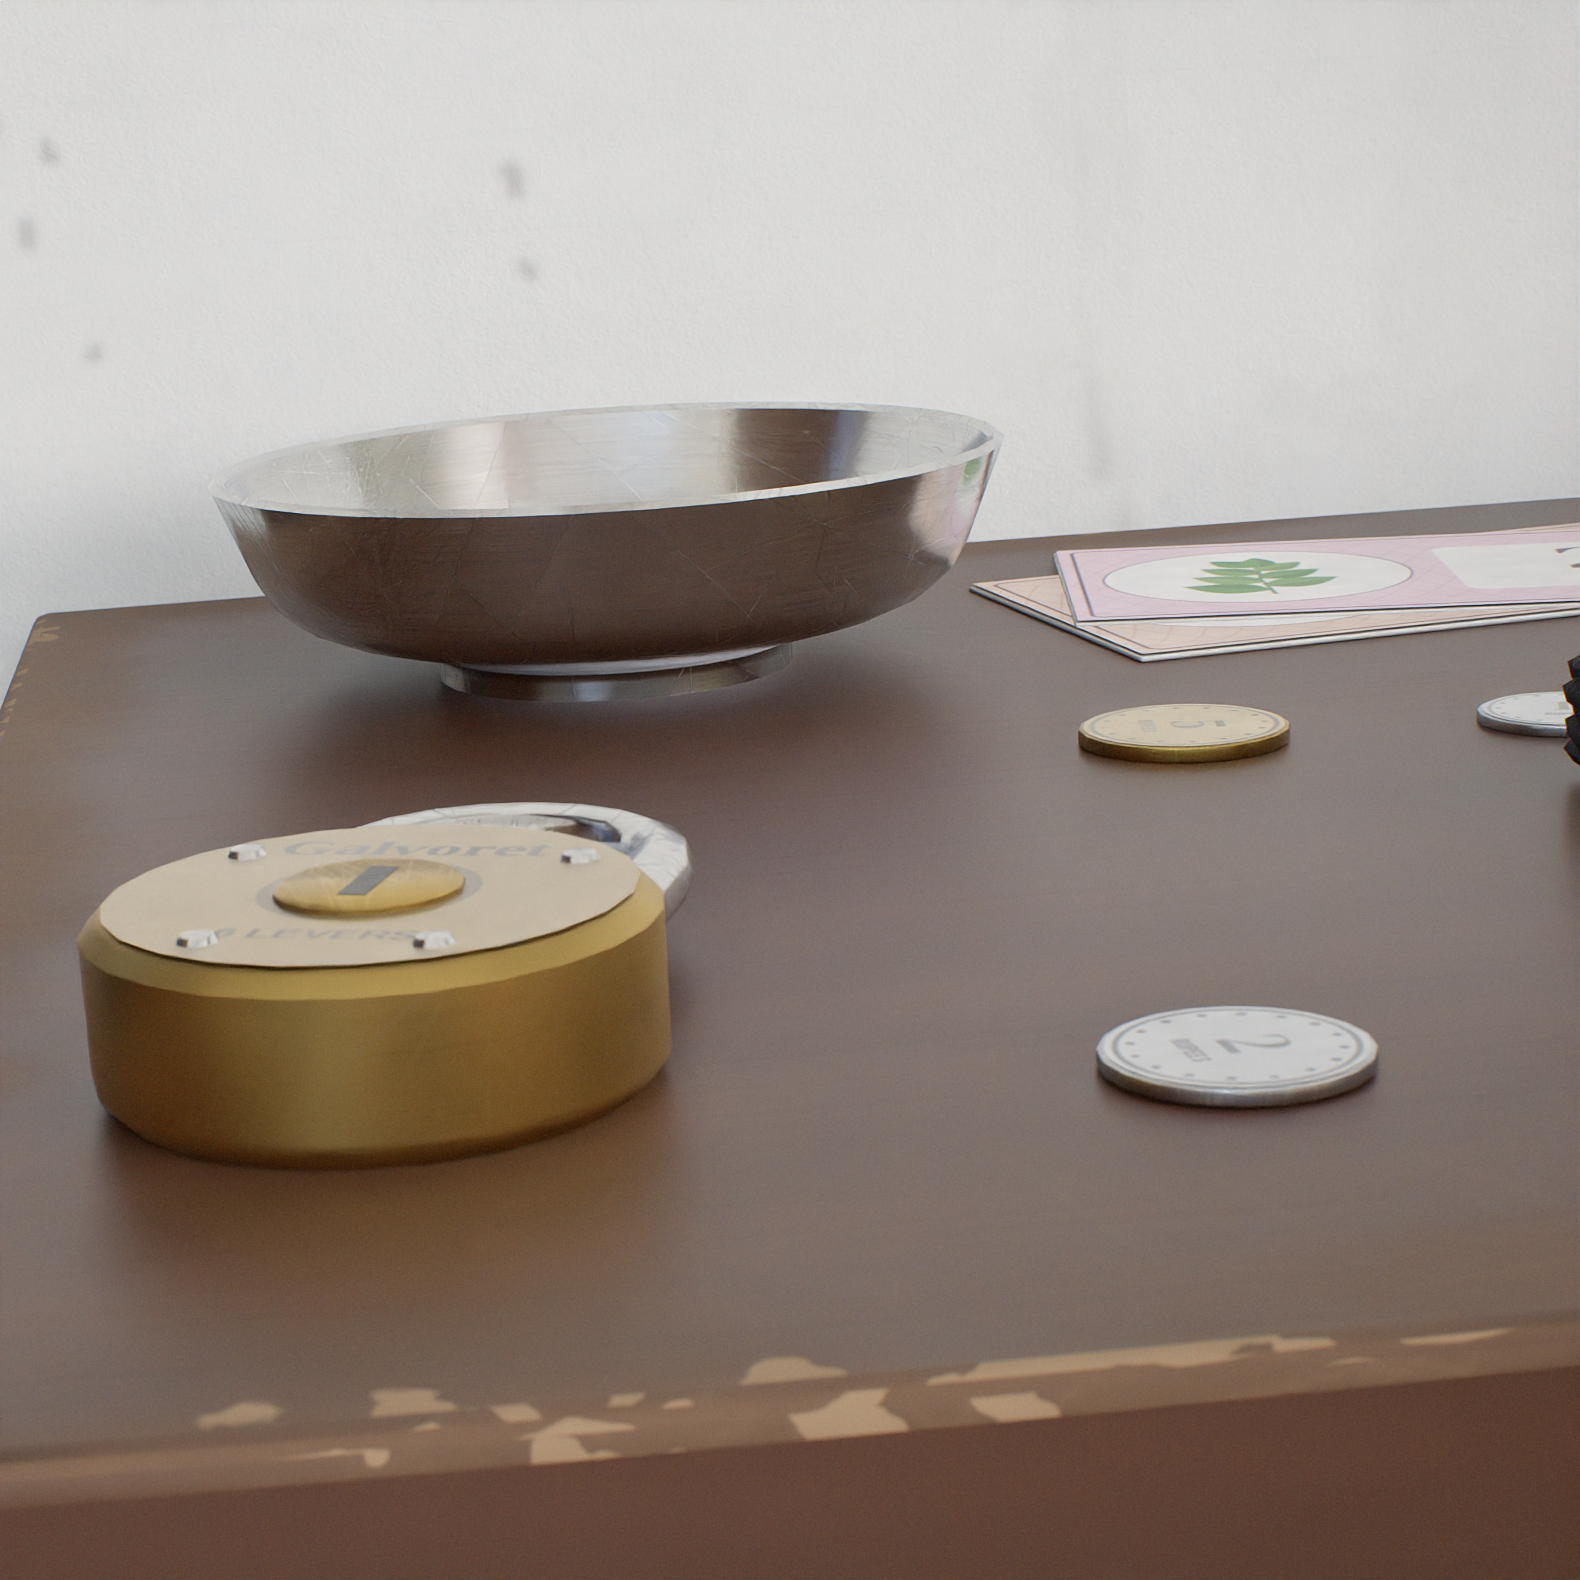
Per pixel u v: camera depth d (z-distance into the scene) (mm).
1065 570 494
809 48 524
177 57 520
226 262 528
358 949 256
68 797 397
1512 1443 211
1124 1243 229
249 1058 254
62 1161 263
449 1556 209
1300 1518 211
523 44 522
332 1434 208
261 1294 232
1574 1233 224
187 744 423
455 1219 244
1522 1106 250
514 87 523
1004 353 537
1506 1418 210
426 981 252
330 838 293
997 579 502
